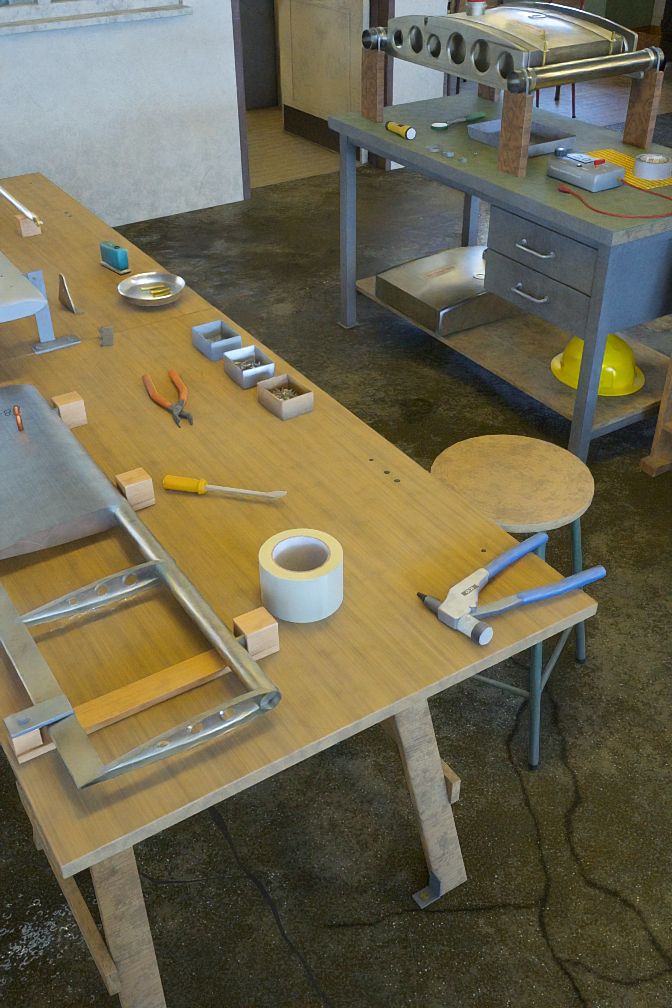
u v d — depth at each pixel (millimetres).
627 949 1807
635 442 3231
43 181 2930
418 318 3512
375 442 1726
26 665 1233
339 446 1716
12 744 1146
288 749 1168
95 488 1522
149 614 1363
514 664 2404
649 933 1830
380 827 2025
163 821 1095
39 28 4215
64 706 1165
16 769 1146
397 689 1245
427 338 3865
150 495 1563
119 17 4369
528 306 2989
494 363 3324
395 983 1757
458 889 1908
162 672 1256
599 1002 1727
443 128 3353
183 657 1294
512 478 1990
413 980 1761
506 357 3359
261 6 6441
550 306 2907
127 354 2007
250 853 1976
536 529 1873
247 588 1407
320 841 1998
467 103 3654
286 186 5404
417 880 1925
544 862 1956
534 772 2137
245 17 6420
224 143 5007
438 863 1872
